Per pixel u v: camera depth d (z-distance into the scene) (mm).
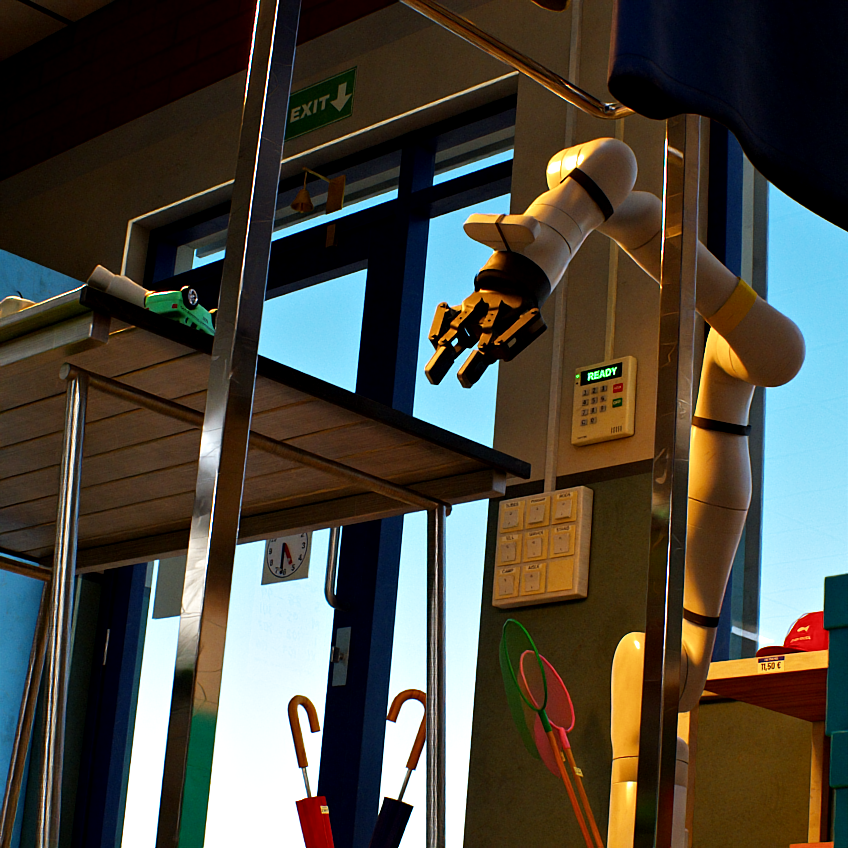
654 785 1649
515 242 1994
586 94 1917
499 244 2010
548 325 4153
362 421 1787
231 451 1358
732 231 3994
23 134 6092
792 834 3347
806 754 3377
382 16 4902
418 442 1830
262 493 2040
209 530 1334
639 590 3762
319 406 1749
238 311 1386
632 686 2278
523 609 3966
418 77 4722
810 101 1412
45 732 1482
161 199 5387
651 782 1652
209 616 1318
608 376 3945
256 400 1747
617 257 4060
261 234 1414
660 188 4032
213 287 5238
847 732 1099
